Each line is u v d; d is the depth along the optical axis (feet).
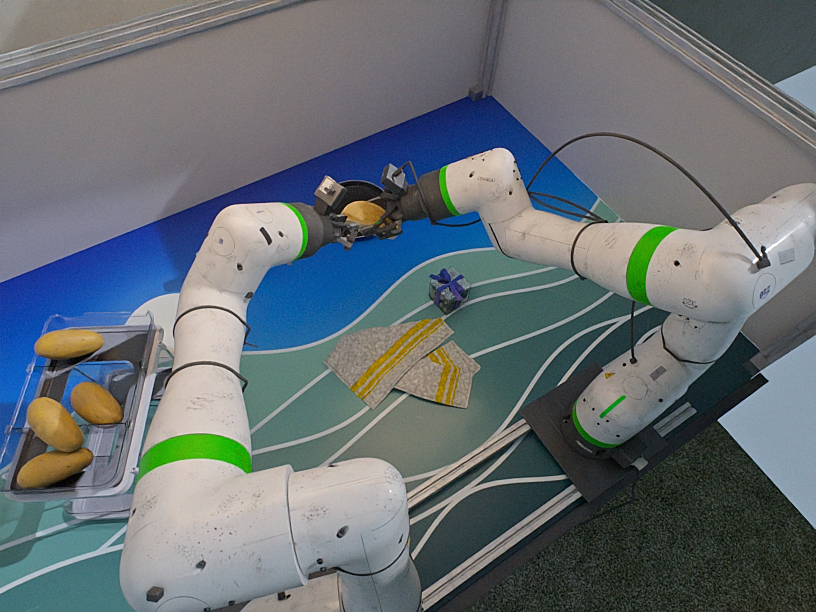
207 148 4.763
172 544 1.593
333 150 5.626
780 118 3.428
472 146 5.716
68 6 3.707
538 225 3.131
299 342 4.441
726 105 3.799
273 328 4.503
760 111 3.487
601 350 4.481
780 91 3.449
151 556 1.585
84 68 3.724
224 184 5.179
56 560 3.555
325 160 5.546
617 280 2.610
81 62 3.568
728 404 4.272
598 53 4.563
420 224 5.136
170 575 1.570
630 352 3.551
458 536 3.697
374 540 1.705
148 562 1.580
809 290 3.900
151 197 4.836
